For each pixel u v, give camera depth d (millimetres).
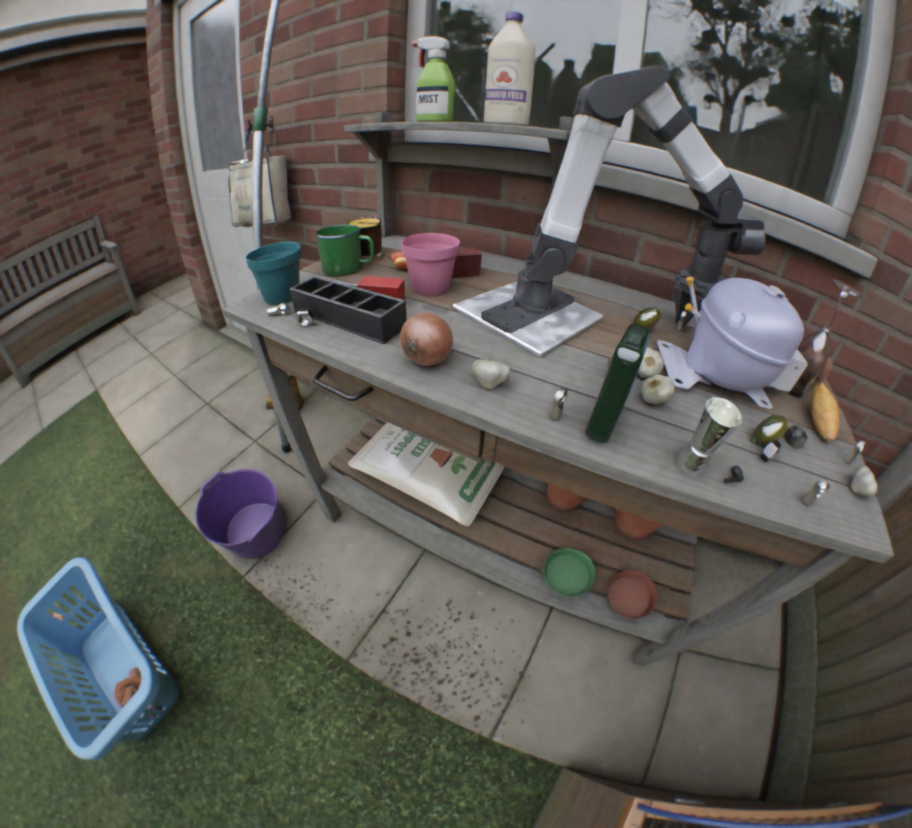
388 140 838
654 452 400
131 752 351
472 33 1366
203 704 564
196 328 2087
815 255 553
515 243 887
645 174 632
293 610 870
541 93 1790
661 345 574
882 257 463
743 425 441
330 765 523
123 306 2084
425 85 615
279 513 1031
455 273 763
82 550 794
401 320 571
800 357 450
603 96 387
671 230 695
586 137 440
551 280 596
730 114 1386
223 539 980
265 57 686
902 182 364
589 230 784
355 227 765
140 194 2174
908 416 553
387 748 589
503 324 580
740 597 494
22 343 1330
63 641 468
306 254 1262
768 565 1002
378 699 699
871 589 531
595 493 478
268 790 422
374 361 513
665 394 441
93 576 580
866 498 318
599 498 480
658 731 611
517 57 518
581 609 761
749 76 1211
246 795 390
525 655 831
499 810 465
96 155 1649
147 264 2492
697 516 415
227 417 1480
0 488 809
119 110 1640
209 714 546
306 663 747
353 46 731
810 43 917
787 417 457
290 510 1155
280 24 748
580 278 817
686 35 1240
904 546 479
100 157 1690
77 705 321
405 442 1072
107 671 512
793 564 394
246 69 893
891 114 324
